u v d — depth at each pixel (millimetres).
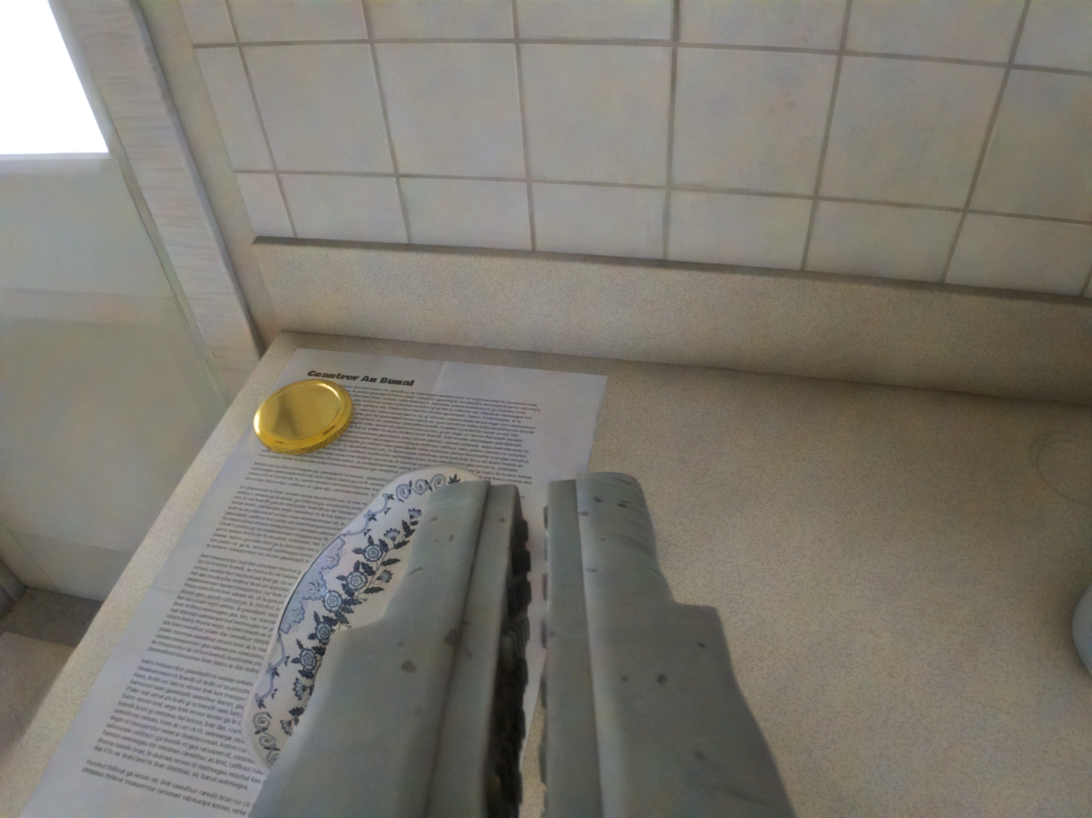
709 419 647
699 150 563
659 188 591
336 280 699
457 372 702
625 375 689
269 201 667
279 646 486
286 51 566
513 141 586
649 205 603
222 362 817
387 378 702
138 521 1334
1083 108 483
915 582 528
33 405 1150
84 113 778
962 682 475
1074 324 583
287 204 666
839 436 626
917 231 572
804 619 514
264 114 607
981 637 495
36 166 822
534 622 523
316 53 563
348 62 564
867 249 591
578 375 692
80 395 1106
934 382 651
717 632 61
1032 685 469
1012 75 479
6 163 828
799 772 444
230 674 504
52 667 1518
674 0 492
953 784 432
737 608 523
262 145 628
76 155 813
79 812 441
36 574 1594
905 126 519
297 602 509
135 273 907
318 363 722
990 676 476
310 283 708
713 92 531
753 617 517
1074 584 518
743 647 502
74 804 444
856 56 494
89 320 986
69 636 1564
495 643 62
